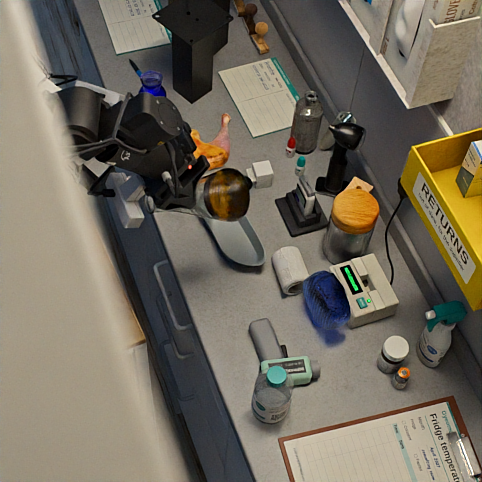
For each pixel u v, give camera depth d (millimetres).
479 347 1414
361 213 1455
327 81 1741
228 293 1533
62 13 3192
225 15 1627
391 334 1502
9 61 125
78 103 1059
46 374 98
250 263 1529
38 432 94
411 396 1438
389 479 1351
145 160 1133
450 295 1468
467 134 1184
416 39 1195
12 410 95
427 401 1434
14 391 97
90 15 1913
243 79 1816
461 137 1185
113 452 93
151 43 1865
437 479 1354
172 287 1730
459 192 1225
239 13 1918
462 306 1343
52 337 101
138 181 1200
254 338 1457
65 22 3166
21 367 98
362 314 1464
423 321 1519
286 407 1352
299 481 1344
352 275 1502
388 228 1579
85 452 93
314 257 1583
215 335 1486
